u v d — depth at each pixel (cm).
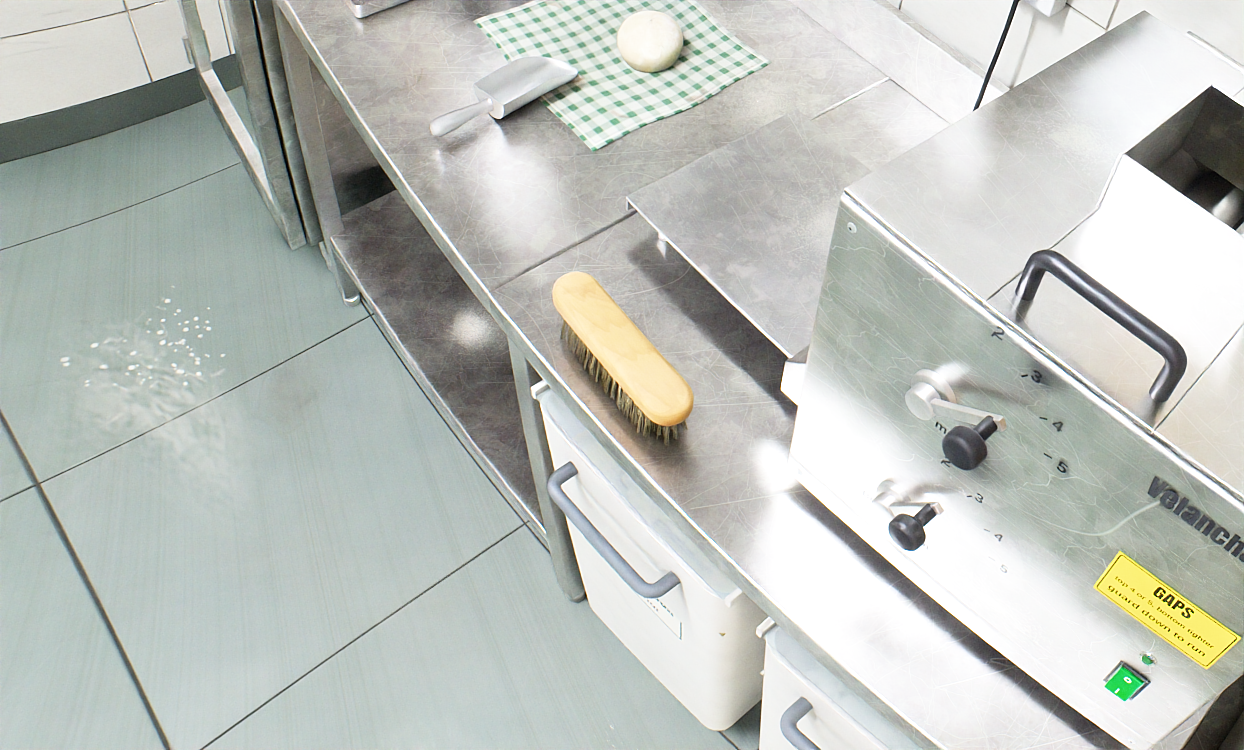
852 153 131.1
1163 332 62.6
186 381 141.9
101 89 166.4
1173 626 67.9
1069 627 75.0
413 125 107.7
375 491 143.1
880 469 80.8
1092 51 93.1
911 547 72.4
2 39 149.9
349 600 127.6
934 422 73.9
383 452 149.3
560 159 112.9
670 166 118.5
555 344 93.9
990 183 75.3
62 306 143.6
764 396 98.7
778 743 108.0
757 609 103.8
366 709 117.4
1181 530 63.6
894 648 81.9
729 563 83.3
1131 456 63.5
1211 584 64.1
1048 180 77.6
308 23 112.4
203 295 154.8
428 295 156.5
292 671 117.5
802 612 81.7
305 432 144.9
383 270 156.0
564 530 128.8
